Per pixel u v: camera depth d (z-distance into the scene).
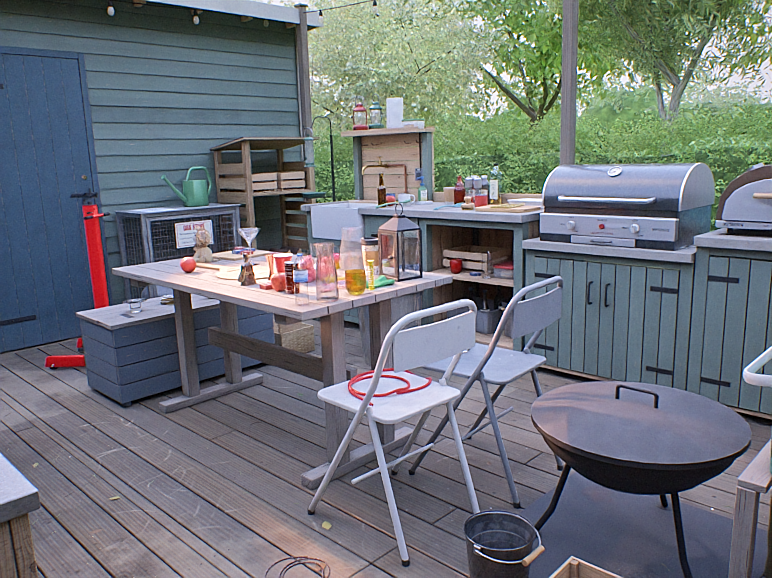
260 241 5.795
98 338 3.396
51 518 2.311
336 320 2.438
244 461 2.711
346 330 4.722
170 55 4.988
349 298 2.323
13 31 4.207
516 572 1.731
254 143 5.210
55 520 2.300
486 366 2.415
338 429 2.514
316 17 5.636
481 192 4.311
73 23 4.463
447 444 2.811
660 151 11.664
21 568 0.895
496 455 2.693
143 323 3.358
